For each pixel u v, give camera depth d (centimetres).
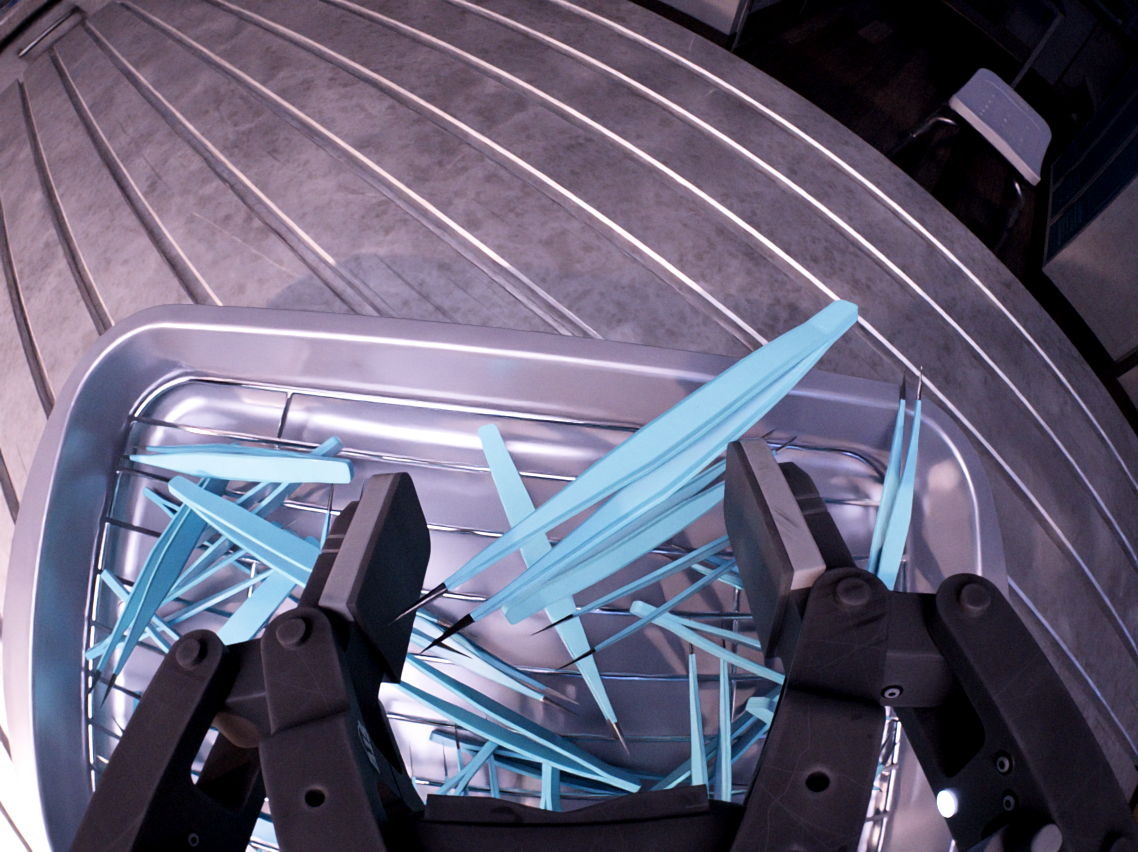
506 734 15.9
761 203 27.9
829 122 31.8
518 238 25.4
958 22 236.7
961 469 18.2
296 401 21.0
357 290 24.2
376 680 8.3
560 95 29.6
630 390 19.1
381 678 8.6
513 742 15.6
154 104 29.8
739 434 11.0
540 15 33.2
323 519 20.0
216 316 17.4
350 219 25.1
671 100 30.4
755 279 25.9
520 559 20.3
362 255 24.4
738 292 25.5
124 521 18.4
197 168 25.9
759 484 9.2
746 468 9.6
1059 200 135.7
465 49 30.9
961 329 26.6
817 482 22.4
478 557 9.4
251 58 30.1
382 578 9.0
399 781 6.5
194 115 27.7
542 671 17.2
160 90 28.8
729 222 27.7
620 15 34.1
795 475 9.9
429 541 11.9
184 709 5.9
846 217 28.4
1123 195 88.1
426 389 20.0
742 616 18.4
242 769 6.8
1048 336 27.8
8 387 19.9
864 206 29.0
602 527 10.4
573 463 21.7
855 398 18.6
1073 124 203.2
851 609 6.5
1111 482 24.4
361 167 27.5
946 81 189.7
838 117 158.5
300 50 30.4
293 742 5.1
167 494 19.5
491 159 28.7
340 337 17.6
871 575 7.0
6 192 24.9
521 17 32.9
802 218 27.9
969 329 26.7
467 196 26.1
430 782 15.4
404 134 27.5
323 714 6.0
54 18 34.2
